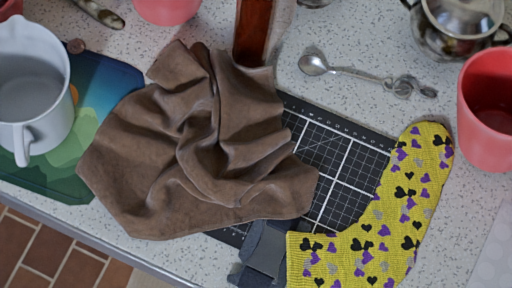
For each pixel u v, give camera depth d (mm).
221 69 872
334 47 924
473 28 848
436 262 837
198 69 861
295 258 806
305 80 905
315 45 923
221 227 830
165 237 821
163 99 864
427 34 874
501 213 861
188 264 818
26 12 914
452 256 841
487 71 852
